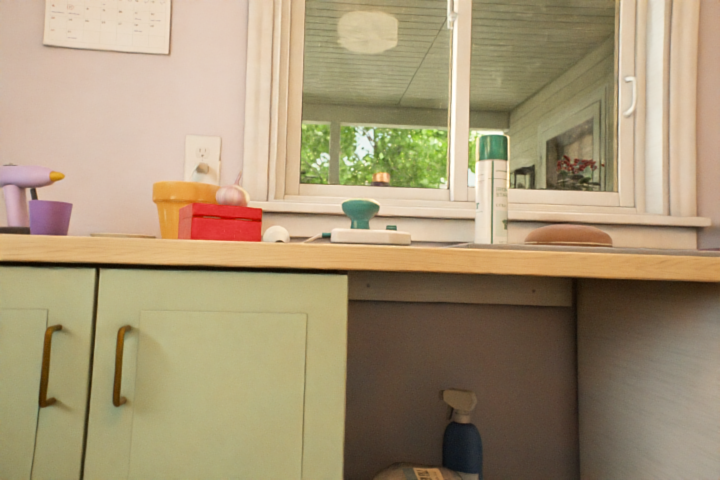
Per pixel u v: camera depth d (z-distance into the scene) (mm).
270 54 1407
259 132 1389
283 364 802
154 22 1394
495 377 1396
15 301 785
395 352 1382
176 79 1393
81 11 1383
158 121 1382
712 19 1504
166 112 1385
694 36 1481
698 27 1501
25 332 781
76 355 785
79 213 1353
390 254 815
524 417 1393
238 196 945
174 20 1404
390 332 1385
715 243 1461
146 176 1370
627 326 1188
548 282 1404
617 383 1220
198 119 1390
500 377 1396
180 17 1405
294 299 812
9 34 1372
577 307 1399
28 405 775
